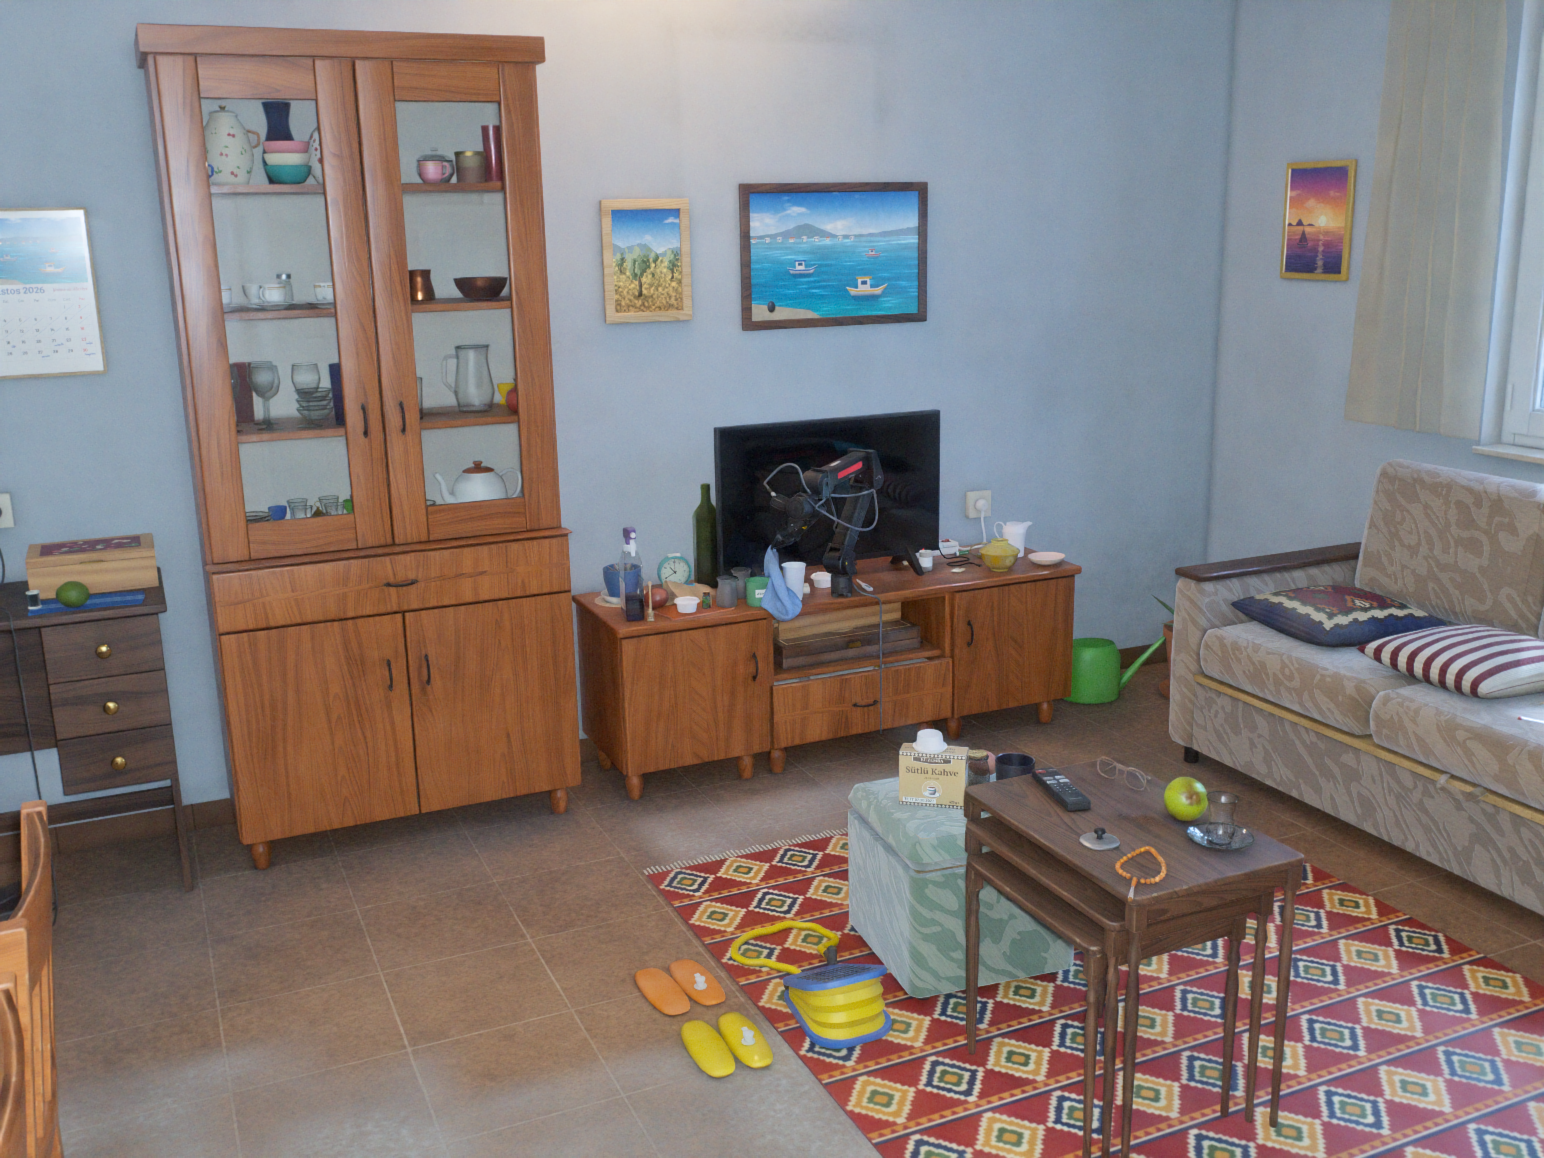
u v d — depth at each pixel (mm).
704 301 4195
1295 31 4518
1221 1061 2750
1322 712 3676
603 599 4148
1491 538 3856
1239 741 3993
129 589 3488
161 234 3575
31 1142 1509
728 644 4001
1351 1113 2585
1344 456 4536
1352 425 4492
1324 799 3722
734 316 4244
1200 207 4848
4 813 3668
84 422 3593
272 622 3481
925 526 4414
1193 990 3002
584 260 4025
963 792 3028
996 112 4456
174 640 3790
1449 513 3980
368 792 3668
